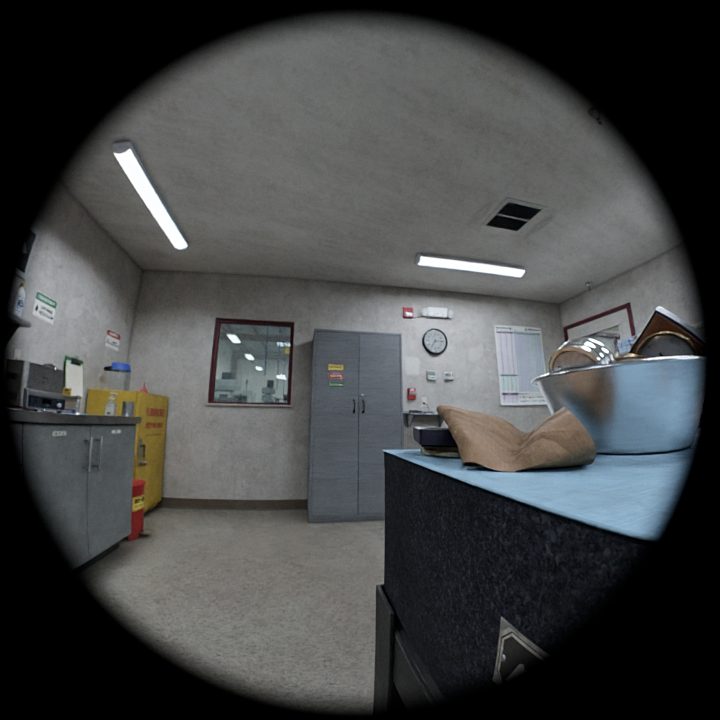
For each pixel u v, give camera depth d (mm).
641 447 292
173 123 1518
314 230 2622
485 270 3117
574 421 249
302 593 1507
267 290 3447
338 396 2908
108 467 1655
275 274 3439
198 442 3037
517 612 150
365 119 1569
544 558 138
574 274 3252
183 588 1449
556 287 3614
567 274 3264
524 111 1438
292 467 3151
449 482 246
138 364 3065
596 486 176
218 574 1649
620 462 262
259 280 3453
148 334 3137
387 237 2718
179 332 3199
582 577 114
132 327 3118
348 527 2577
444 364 3651
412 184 2067
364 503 2770
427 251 2936
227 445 3081
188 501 2912
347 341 3022
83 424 1438
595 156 1652
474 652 182
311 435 2801
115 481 1722
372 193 2168
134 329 3119
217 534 2281
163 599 1313
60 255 1943
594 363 318
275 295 3452
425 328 3694
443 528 250
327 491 2735
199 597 1384
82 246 2195
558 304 4123
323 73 1304
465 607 203
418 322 3693
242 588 1518
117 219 2334
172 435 3003
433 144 1722
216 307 3315
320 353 2954
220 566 1752
